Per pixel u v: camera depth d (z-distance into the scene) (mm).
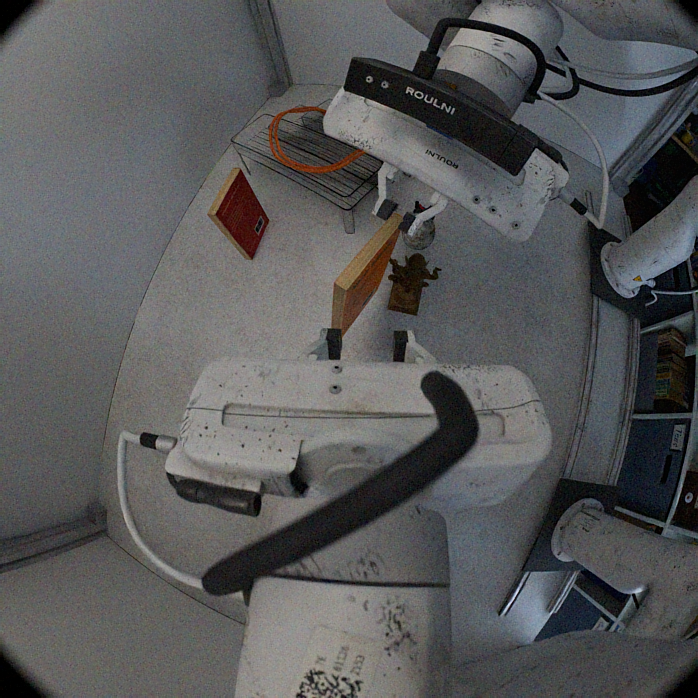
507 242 470
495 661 52
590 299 436
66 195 238
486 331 442
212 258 494
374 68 119
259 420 135
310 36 429
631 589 148
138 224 411
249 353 455
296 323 460
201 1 206
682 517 335
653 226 279
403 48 426
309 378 155
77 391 360
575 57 261
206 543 396
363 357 445
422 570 69
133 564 368
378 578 63
